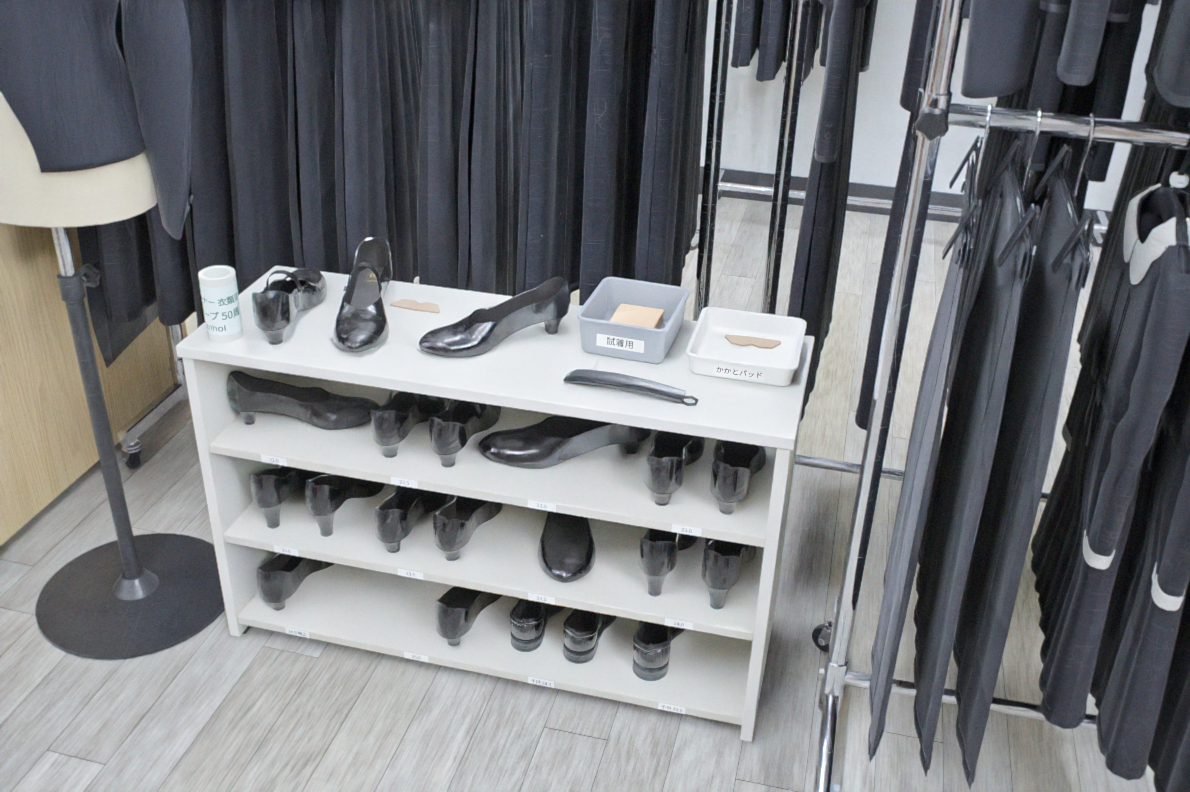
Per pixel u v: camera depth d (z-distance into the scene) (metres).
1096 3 1.016
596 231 1.861
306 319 1.801
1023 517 1.318
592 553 1.837
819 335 2.061
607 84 1.760
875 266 3.533
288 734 1.821
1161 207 1.337
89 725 1.822
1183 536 1.303
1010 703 1.714
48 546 2.219
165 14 1.543
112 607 2.040
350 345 1.681
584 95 1.977
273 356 1.692
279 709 1.867
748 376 1.651
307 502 1.844
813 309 1.914
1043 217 1.527
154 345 2.574
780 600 2.141
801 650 2.024
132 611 2.033
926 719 1.487
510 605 2.023
